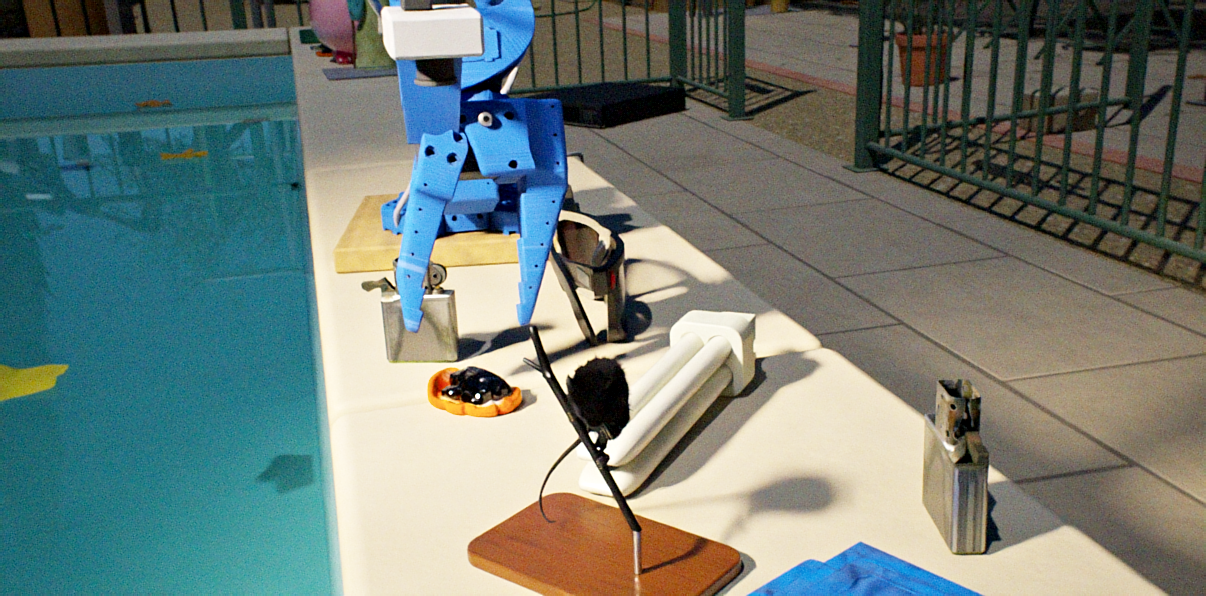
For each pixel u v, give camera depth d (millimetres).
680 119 4446
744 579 382
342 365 592
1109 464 1588
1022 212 2859
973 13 2807
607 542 399
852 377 542
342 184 1019
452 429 508
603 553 392
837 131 4028
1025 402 1790
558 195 530
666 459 469
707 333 519
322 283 738
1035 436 1677
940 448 394
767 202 3102
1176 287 2268
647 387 476
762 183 3319
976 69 5227
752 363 528
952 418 384
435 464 476
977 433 377
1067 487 1528
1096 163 2440
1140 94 2304
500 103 513
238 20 4536
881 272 2458
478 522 427
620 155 3820
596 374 359
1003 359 1957
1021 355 1970
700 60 4710
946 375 1905
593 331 597
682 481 450
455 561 402
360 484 462
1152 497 1497
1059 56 5433
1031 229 2711
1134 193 2969
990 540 400
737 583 380
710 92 4613
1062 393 1813
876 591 365
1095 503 1486
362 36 1816
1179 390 1807
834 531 409
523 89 4882
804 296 2325
